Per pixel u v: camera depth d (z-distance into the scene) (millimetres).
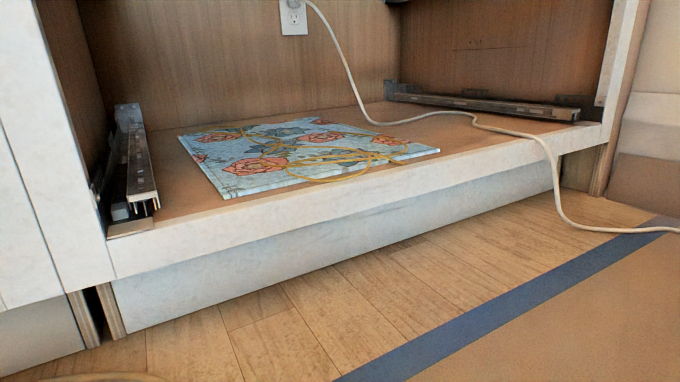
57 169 273
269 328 410
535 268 493
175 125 847
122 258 312
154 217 348
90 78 639
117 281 388
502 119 728
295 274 498
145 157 463
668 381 320
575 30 658
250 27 867
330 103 1026
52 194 275
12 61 244
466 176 499
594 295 433
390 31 1055
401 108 946
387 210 548
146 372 360
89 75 635
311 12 927
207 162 515
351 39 1002
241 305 451
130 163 438
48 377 350
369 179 419
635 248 526
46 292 292
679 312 399
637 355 348
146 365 368
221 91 875
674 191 606
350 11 978
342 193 406
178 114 843
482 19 822
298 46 936
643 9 596
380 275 496
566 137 592
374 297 452
